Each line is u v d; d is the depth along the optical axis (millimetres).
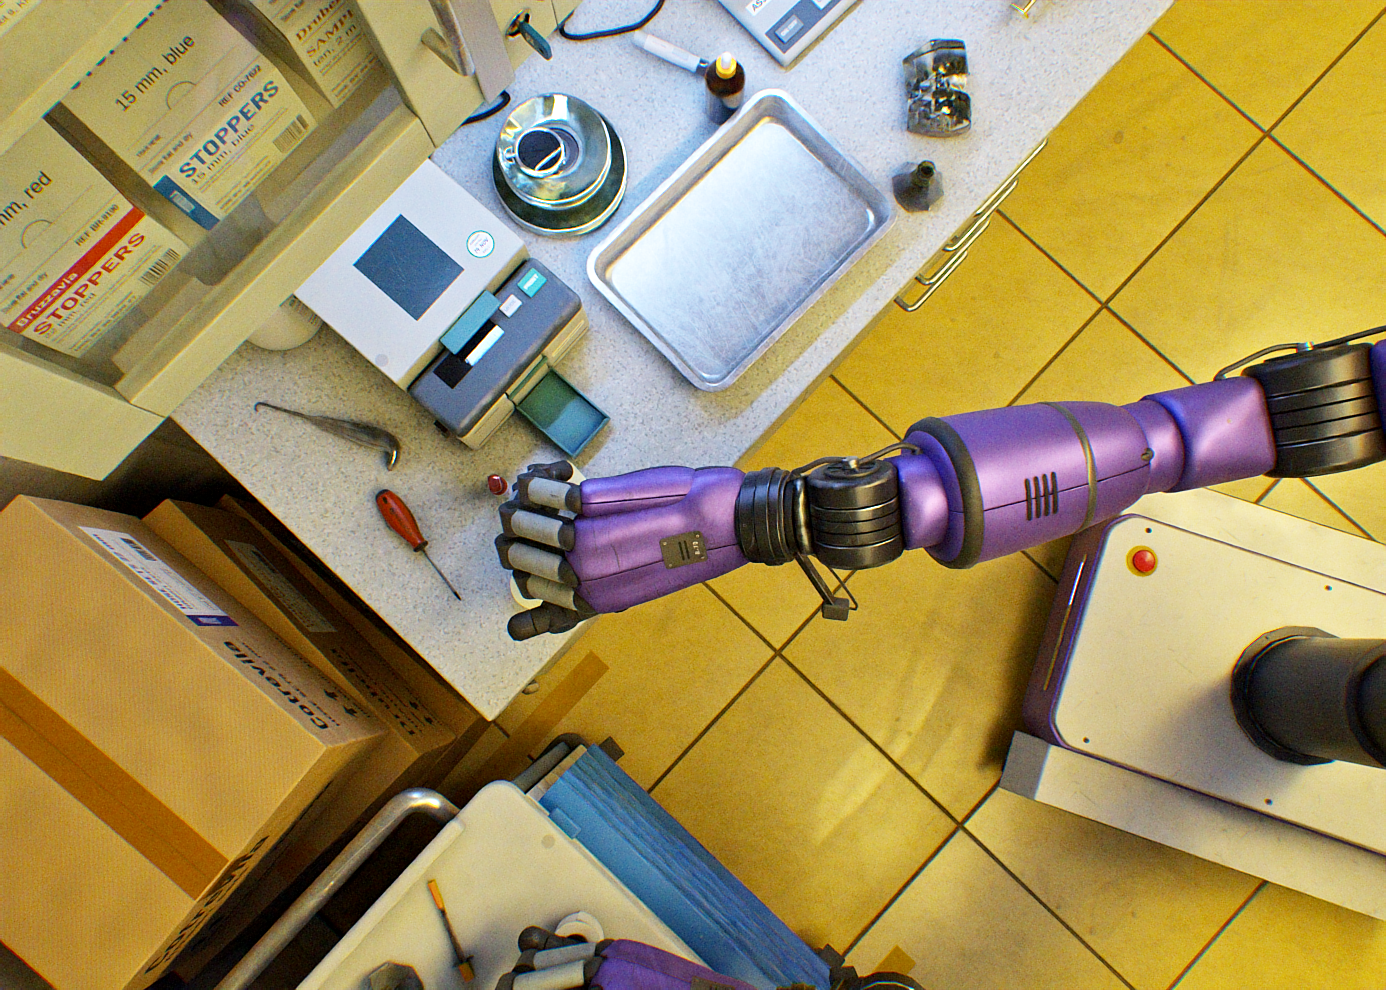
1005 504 1214
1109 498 1258
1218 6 2497
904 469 1228
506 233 1370
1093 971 2322
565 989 1245
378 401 1517
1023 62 1554
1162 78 2484
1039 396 2424
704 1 1563
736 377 1477
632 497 1240
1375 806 2074
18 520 1446
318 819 1707
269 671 1523
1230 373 2427
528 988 1252
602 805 1574
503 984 1263
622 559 1255
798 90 1552
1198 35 2492
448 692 2019
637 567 1260
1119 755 2083
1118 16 1559
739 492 1248
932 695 2371
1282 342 2433
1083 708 2091
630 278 1529
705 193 1539
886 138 1546
